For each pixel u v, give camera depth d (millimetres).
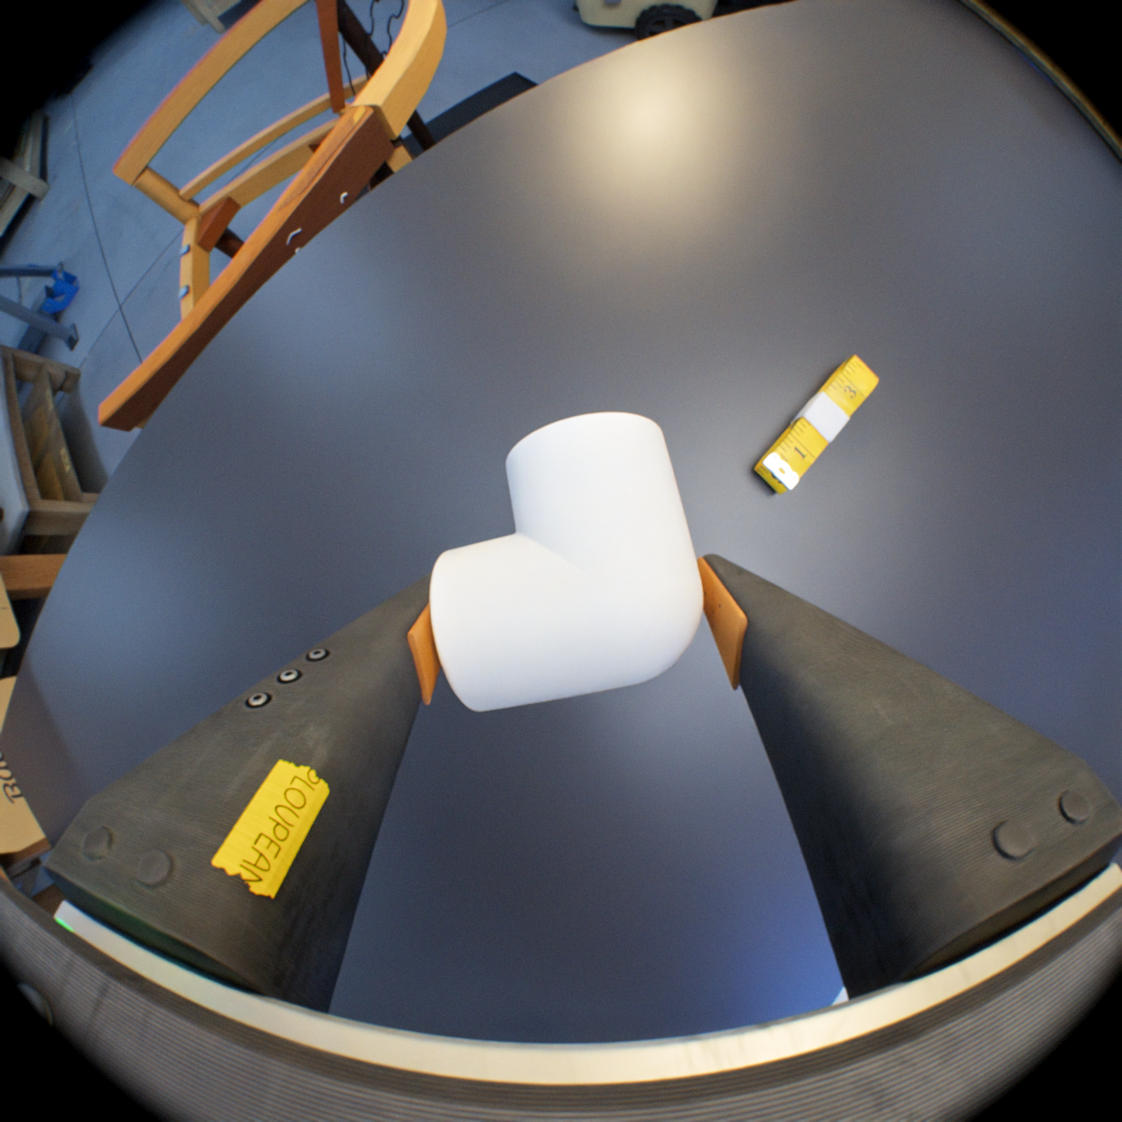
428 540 294
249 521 303
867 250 271
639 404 284
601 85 279
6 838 299
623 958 293
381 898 304
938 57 249
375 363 294
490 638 88
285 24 1057
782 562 281
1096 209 240
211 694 309
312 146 691
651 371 284
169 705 312
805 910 284
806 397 278
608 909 293
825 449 278
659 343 283
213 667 308
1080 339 255
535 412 288
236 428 302
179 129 1092
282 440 300
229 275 363
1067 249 251
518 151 285
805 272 275
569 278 285
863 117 264
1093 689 262
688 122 276
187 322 390
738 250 278
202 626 308
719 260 279
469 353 290
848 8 255
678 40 273
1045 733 267
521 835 295
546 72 1003
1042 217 252
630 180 281
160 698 313
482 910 299
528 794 294
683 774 288
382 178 379
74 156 1156
